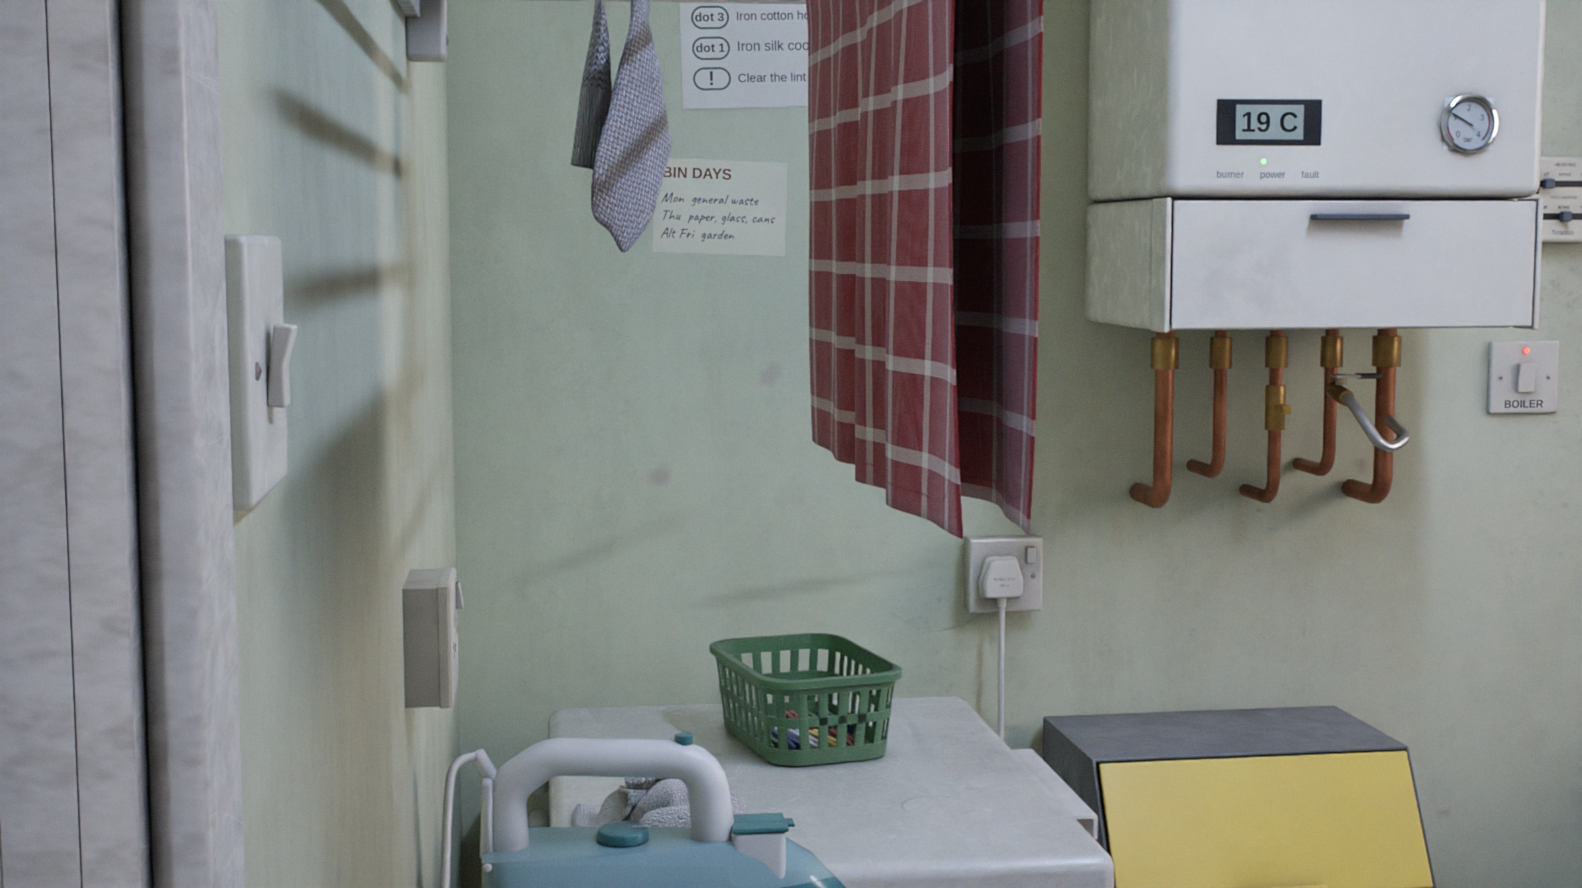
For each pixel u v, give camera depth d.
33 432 0.462
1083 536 2.289
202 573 0.483
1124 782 2.084
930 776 1.881
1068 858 1.638
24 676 0.467
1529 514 2.358
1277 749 2.135
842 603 2.261
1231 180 1.960
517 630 2.216
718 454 2.224
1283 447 2.310
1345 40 1.960
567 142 2.167
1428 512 2.341
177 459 0.476
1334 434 2.215
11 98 0.453
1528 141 1.995
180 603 0.480
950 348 0.835
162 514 0.477
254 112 0.684
